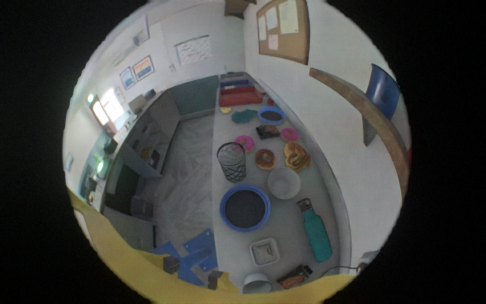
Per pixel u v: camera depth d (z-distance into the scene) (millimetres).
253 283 159
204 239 906
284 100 676
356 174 200
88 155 965
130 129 842
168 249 346
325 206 306
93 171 1062
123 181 959
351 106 189
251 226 313
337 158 302
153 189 1324
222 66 1580
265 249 247
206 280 535
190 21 689
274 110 705
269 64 714
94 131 1269
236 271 204
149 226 815
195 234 950
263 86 991
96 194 300
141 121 1307
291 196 323
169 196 1260
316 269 136
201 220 1065
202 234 945
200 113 2346
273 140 548
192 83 1748
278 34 368
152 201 1197
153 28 495
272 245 257
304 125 506
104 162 480
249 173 447
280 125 619
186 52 1209
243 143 552
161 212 1103
